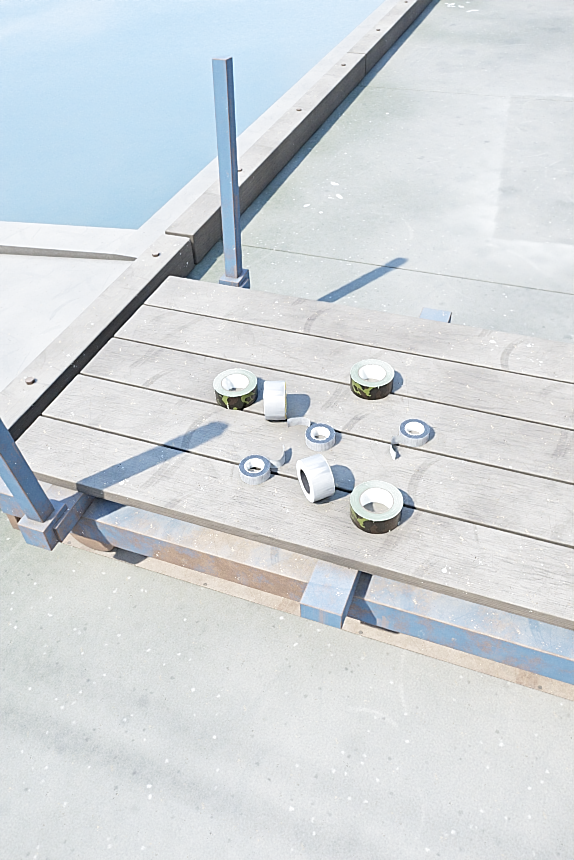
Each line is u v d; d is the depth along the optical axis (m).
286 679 1.738
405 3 5.998
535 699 1.673
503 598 1.501
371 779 1.557
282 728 1.649
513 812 1.495
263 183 3.754
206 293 2.444
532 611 1.484
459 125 4.342
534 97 4.641
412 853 1.448
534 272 3.062
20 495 1.660
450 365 2.090
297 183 3.835
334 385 2.047
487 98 4.667
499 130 4.254
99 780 1.582
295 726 1.651
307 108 4.233
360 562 1.591
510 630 1.555
